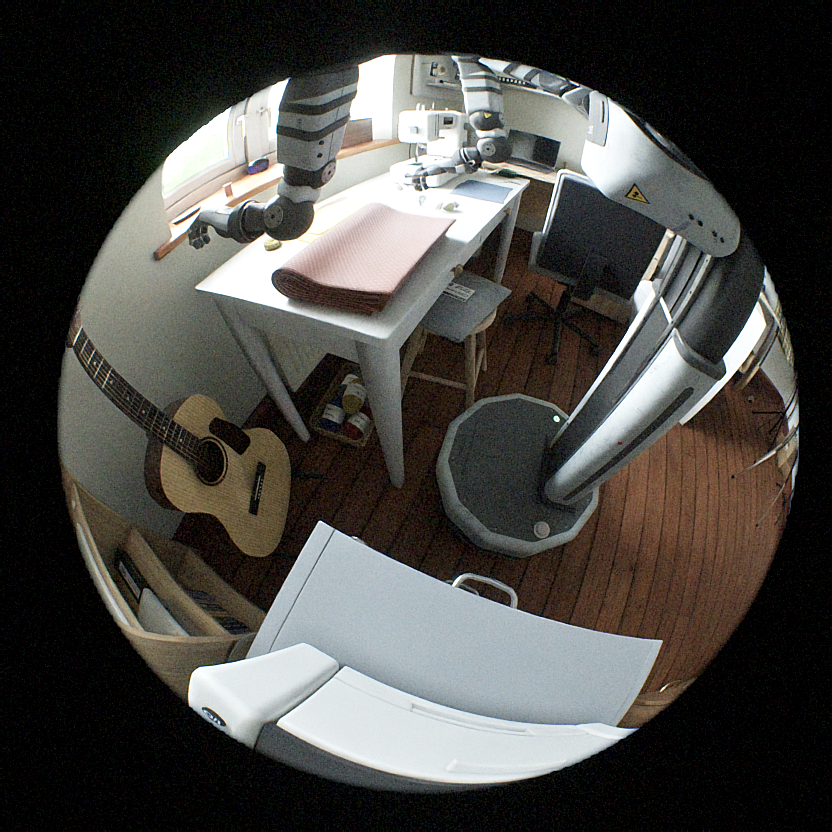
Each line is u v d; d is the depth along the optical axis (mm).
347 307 434
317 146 204
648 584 868
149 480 452
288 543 946
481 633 261
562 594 879
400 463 910
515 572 926
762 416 1352
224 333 782
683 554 914
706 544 921
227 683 86
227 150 577
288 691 122
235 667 111
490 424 935
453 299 871
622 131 121
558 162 1393
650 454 1168
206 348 735
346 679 190
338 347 542
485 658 246
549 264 1002
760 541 840
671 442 1203
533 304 1660
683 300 305
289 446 1140
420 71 666
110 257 266
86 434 367
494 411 960
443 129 692
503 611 273
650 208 179
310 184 266
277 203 268
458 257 554
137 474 587
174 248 475
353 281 419
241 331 635
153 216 343
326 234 467
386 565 297
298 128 171
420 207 687
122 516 505
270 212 273
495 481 839
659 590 847
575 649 245
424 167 505
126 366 476
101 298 306
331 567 292
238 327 620
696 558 894
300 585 279
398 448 814
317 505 1025
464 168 419
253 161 662
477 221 645
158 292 494
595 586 886
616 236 780
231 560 888
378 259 458
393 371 550
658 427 421
